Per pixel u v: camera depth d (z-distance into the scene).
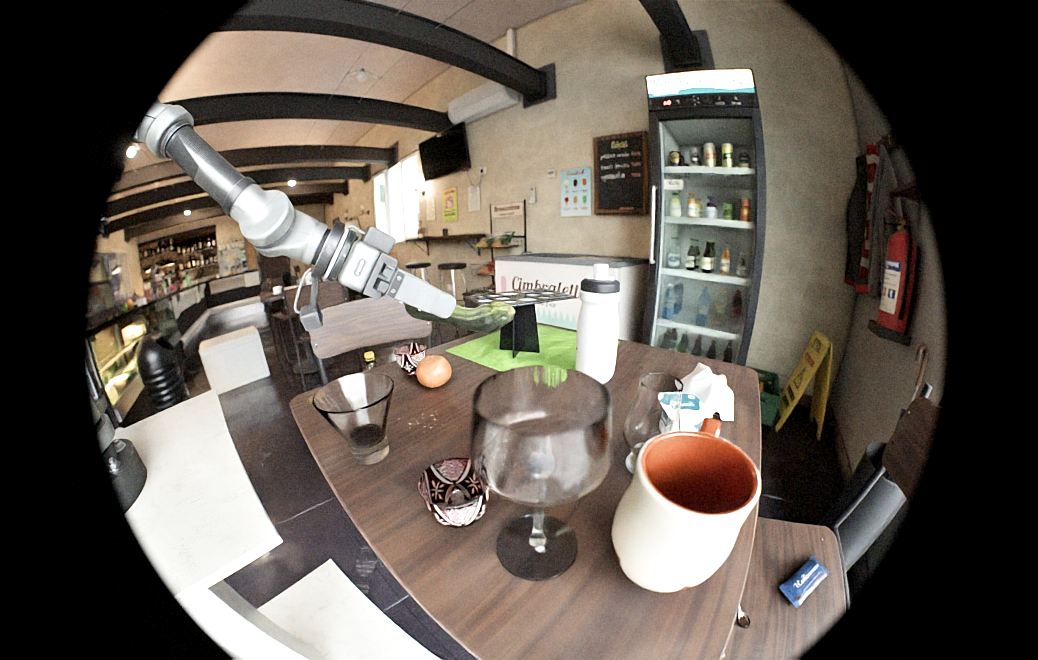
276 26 0.684
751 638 0.216
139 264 3.390
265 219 0.220
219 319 4.376
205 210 4.160
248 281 4.686
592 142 2.118
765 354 1.669
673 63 1.402
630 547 0.159
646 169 1.888
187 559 0.115
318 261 0.261
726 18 0.999
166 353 1.014
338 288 1.742
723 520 0.119
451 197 3.417
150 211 2.495
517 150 2.620
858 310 1.077
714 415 0.399
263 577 0.592
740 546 0.188
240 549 0.157
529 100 2.298
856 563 0.401
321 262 0.263
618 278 1.649
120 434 0.213
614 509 0.262
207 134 2.398
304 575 0.664
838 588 0.206
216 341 1.832
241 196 0.199
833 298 1.247
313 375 2.221
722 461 0.179
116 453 0.138
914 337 0.477
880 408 0.670
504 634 0.148
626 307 1.832
